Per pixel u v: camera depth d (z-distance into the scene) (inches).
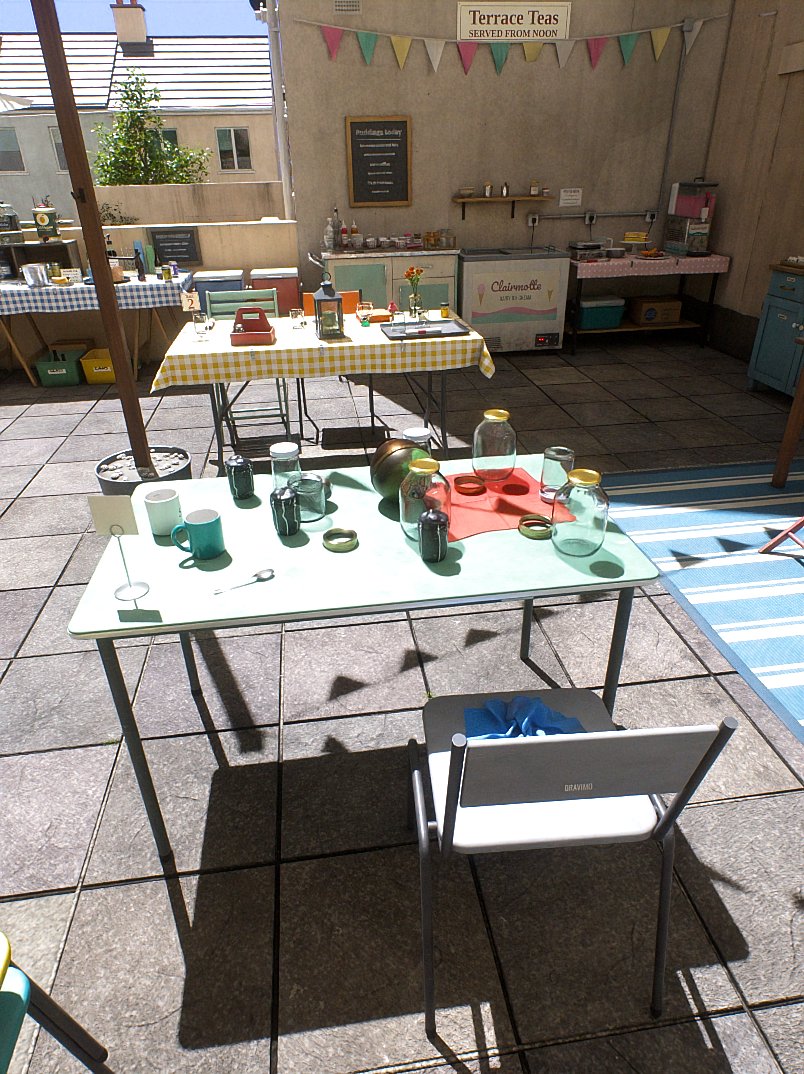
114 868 64.71
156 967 56.57
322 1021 52.73
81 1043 45.70
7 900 62.31
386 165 218.79
